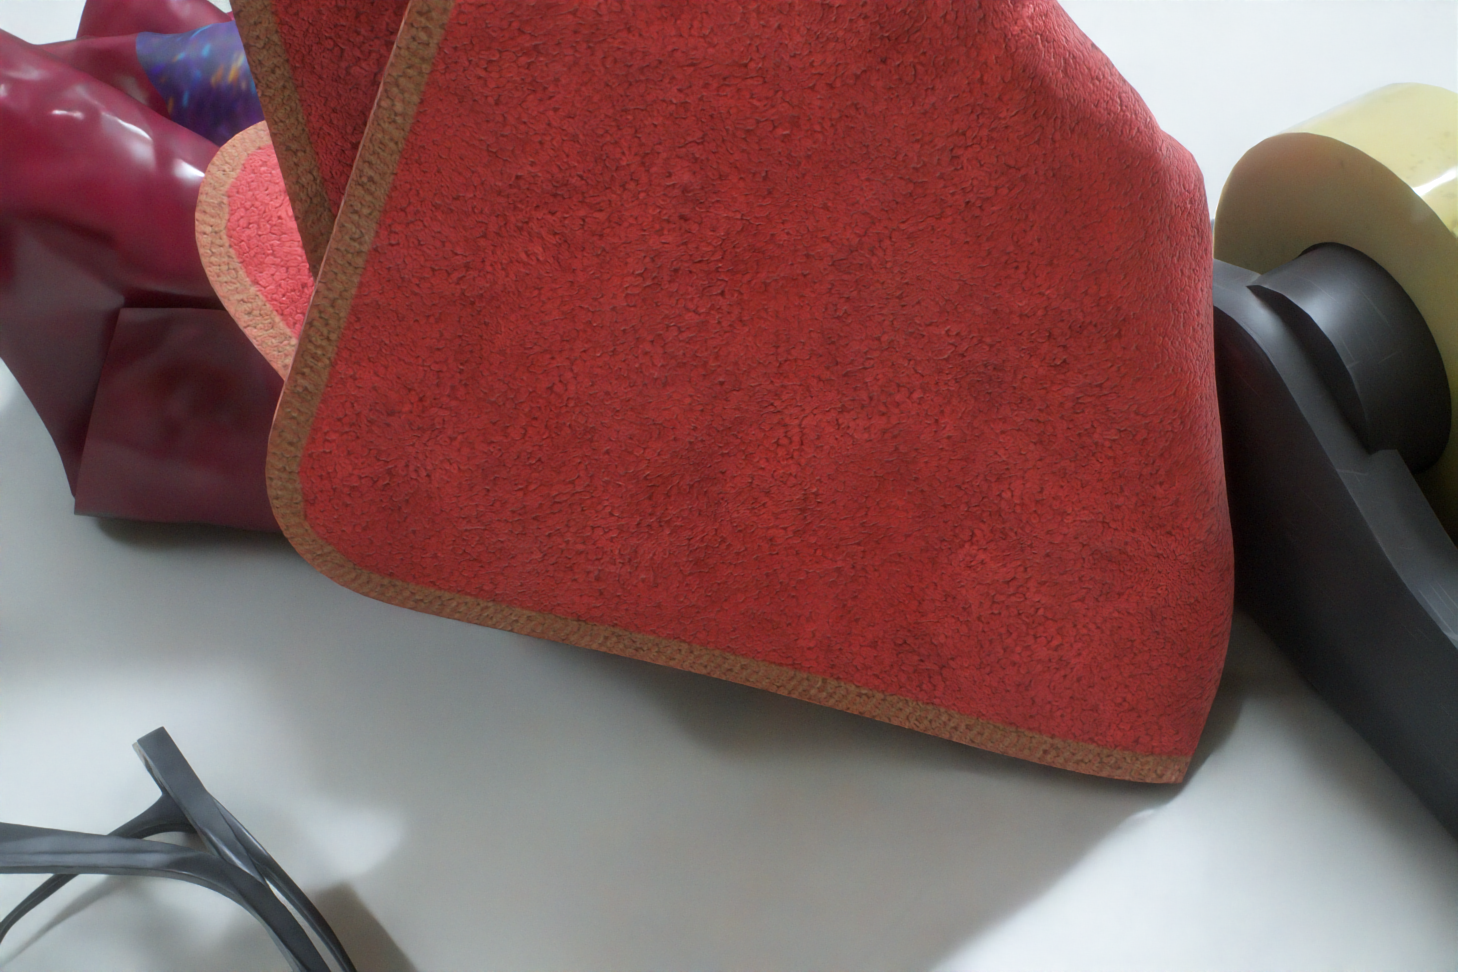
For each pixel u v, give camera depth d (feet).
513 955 1.389
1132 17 1.787
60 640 1.487
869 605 1.417
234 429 1.470
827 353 1.334
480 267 1.282
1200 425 1.400
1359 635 1.429
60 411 1.498
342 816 1.431
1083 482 1.392
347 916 1.398
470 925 1.397
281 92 1.262
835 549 1.399
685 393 1.334
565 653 1.493
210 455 1.478
